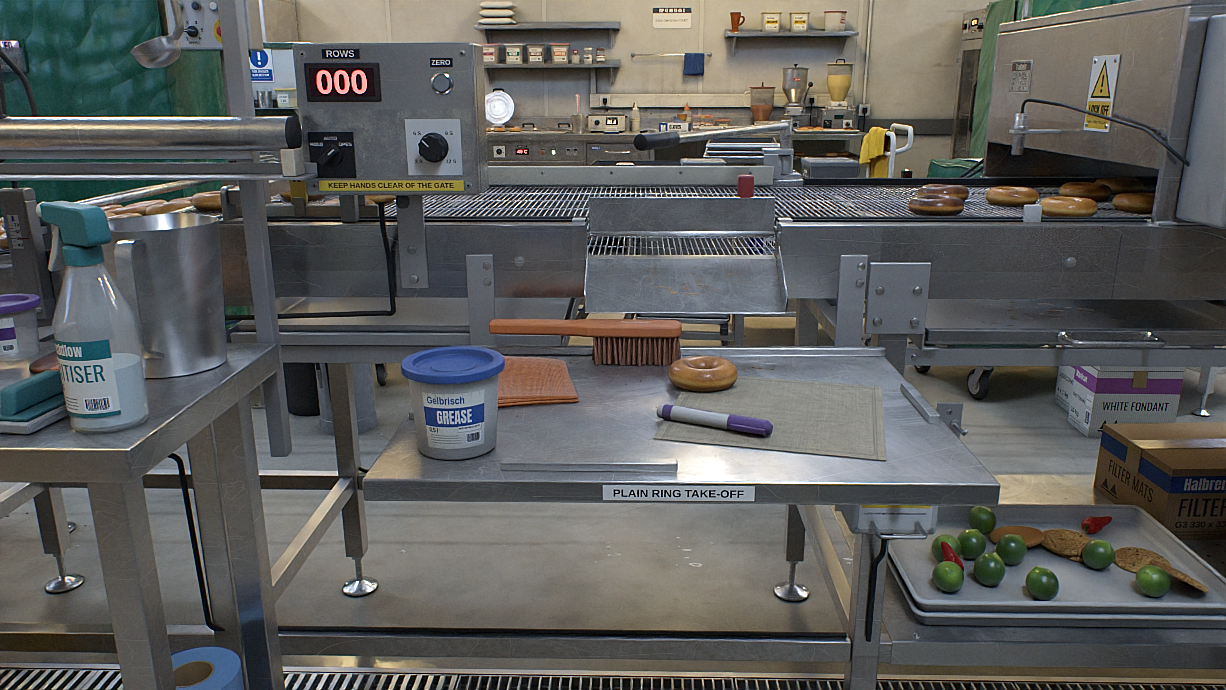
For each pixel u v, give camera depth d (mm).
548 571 2399
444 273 1373
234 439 1271
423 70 1199
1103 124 1479
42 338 1626
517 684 1980
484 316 1385
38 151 1207
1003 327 1505
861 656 1545
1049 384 3886
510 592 2300
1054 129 1658
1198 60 1271
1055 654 1541
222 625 1560
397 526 2648
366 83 1201
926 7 6940
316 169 1235
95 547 2532
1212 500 1861
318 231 1360
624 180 1966
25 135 1185
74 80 3240
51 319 1407
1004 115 1885
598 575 2379
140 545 1011
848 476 902
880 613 1521
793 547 2234
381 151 1230
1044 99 1699
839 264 1354
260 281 1285
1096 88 1502
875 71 7080
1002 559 1725
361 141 1227
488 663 2017
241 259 1375
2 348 1207
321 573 2393
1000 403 3656
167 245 1099
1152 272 1346
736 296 1300
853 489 889
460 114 1214
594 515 2712
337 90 1205
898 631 1573
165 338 1131
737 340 3617
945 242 1341
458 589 2315
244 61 1208
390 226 1355
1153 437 2005
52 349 1276
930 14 6953
